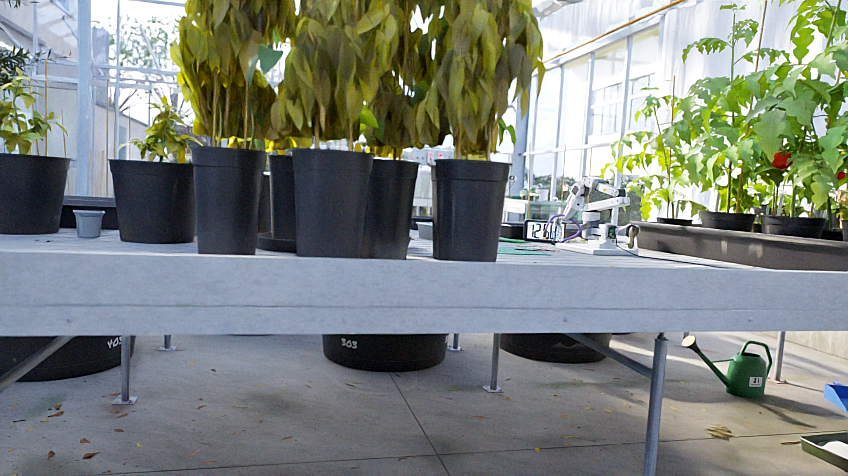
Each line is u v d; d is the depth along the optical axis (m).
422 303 0.990
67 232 1.559
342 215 1.039
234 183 1.157
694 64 4.972
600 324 1.078
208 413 2.265
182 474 1.788
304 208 1.043
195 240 1.536
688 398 2.765
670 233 1.981
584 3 6.763
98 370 2.647
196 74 1.198
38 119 1.492
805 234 1.593
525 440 2.181
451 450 2.061
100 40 15.821
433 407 2.462
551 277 1.045
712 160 1.679
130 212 1.386
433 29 1.160
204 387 2.544
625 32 6.079
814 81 1.486
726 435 2.340
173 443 1.992
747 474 2.005
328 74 1.027
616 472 1.965
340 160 1.018
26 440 1.953
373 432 2.175
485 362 3.168
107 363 2.684
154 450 1.934
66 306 0.859
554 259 1.573
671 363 3.361
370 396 2.550
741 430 2.402
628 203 1.793
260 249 1.415
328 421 2.253
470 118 1.098
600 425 2.369
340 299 0.955
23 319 0.845
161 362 2.853
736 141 1.736
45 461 1.819
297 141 1.413
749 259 1.700
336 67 1.008
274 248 1.383
